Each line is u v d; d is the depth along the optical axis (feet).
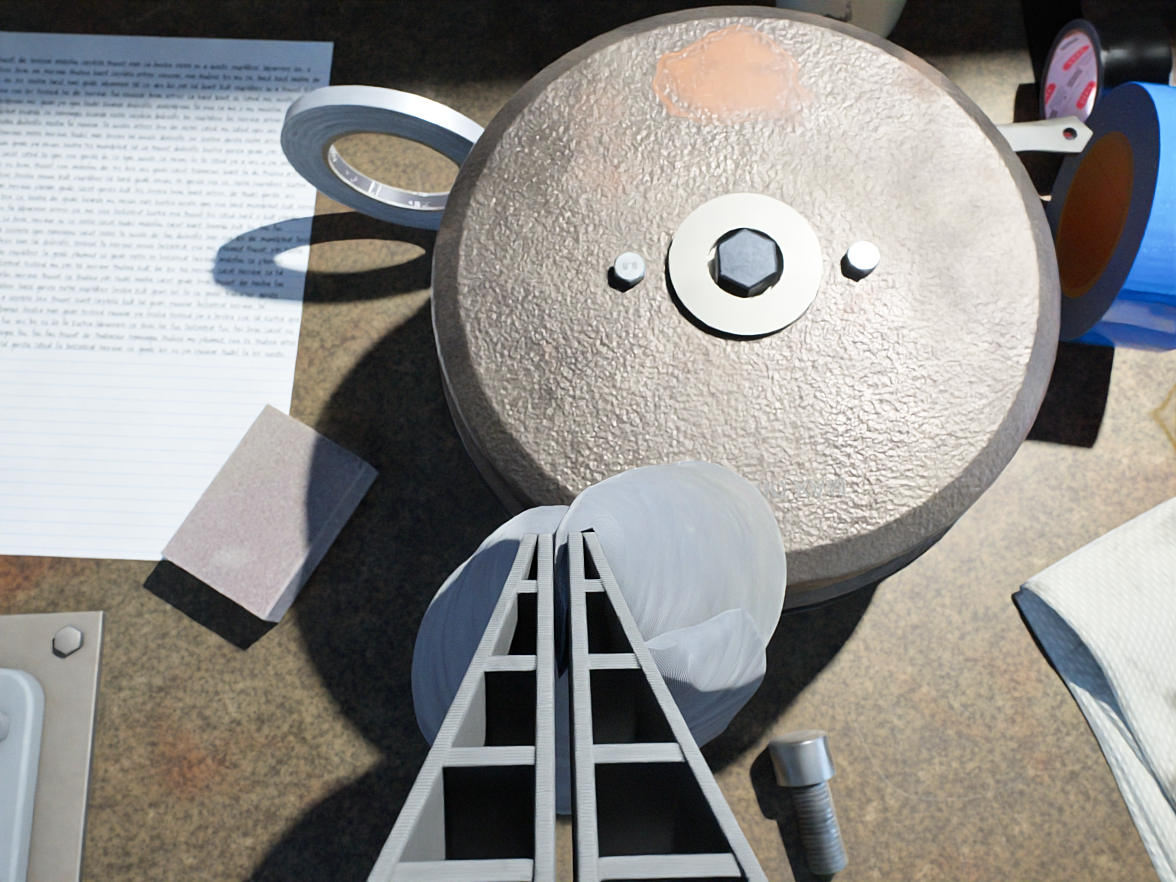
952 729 1.683
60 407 1.865
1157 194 1.462
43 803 1.672
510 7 2.059
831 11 1.887
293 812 1.676
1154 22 1.752
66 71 2.044
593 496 0.504
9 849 1.612
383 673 1.730
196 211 1.959
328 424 1.845
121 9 2.079
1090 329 1.613
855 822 1.651
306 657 1.740
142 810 1.684
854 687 1.704
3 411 1.865
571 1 2.059
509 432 1.273
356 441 1.835
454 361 1.314
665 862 0.307
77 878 1.642
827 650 1.721
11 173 1.989
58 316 1.910
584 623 0.392
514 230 1.343
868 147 1.361
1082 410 1.816
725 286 1.313
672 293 1.315
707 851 0.333
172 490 1.819
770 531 0.789
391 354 1.876
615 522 0.489
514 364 1.295
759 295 1.326
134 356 1.886
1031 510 1.773
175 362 1.881
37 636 1.741
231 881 1.652
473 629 0.714
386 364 1.871
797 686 1.707
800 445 1.259
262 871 1.655
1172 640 1.658
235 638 1.751
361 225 1.944
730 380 1.283
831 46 1.401
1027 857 1.631
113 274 1.929
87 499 1.819
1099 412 1.814
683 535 0.596
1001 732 1.680
